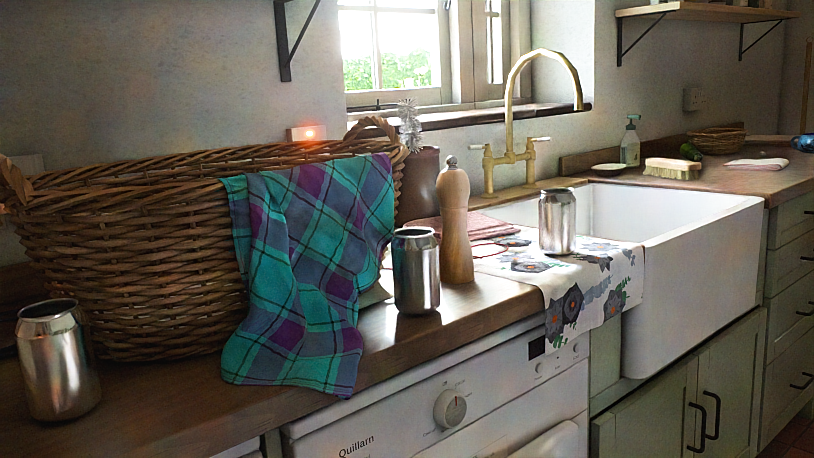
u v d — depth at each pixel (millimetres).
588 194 1893
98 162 1107
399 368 784
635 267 1134
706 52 2595
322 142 1135
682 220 1705
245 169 1111
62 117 1061
